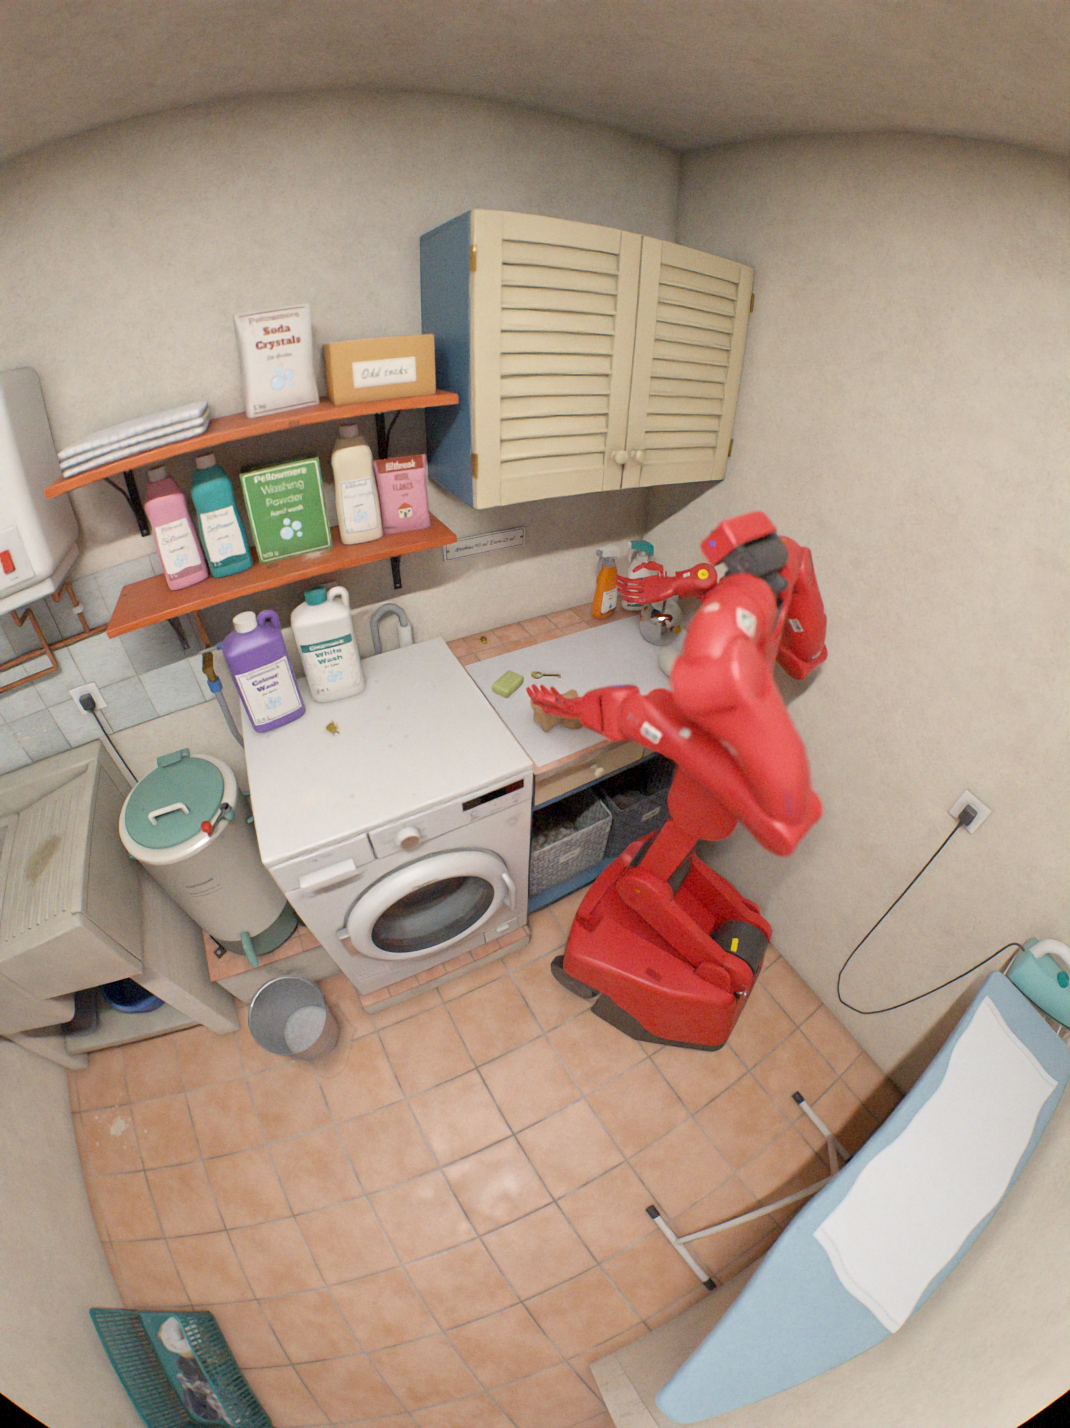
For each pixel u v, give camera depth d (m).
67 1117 0.865
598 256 0.795
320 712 1.188
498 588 1.545
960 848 0.932
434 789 1.021
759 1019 1.436
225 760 1.375
